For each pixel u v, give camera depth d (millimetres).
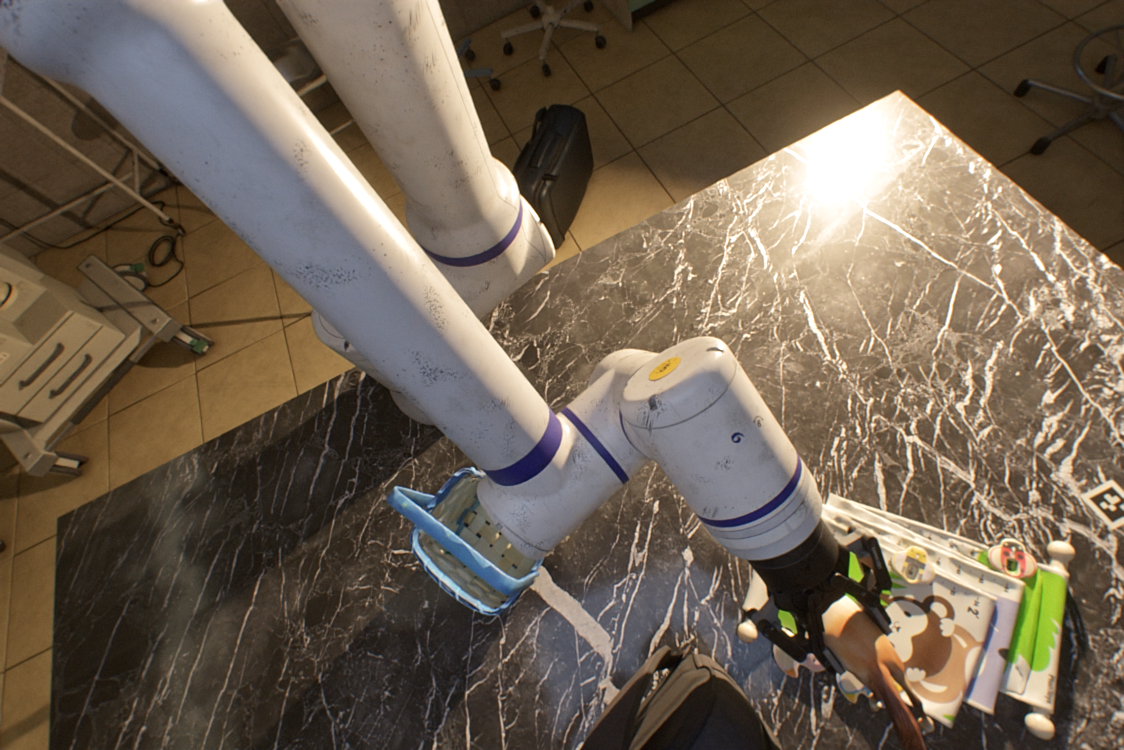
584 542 790
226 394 2059
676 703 451
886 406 779
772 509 383
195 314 2274
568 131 1843
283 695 790
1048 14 1982
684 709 402
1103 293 781
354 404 975
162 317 2005
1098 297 780
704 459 374
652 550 765
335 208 307
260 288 2257
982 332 794
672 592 738
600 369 554
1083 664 617
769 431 384
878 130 981
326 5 355
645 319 921
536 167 1787
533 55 2512
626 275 966
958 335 799
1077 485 690
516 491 463
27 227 2361
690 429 366
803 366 829
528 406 432
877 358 811
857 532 462
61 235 2662
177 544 932
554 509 469
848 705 647
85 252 2611
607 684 709
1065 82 1847
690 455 375
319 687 784
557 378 910
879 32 2120
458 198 581
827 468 761
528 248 749
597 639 733
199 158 273
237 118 270
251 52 278
